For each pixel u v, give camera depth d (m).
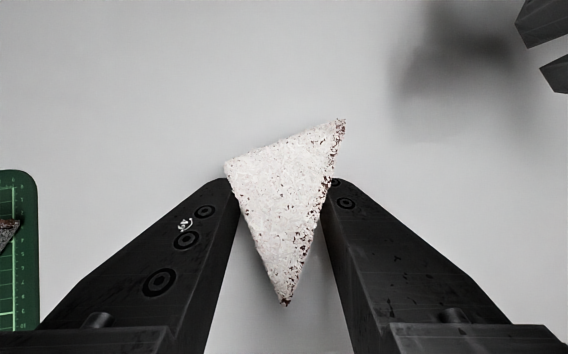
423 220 0.153
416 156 0.158
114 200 0.153
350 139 0.159
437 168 0.157
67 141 0.157
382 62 0.165
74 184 0.154
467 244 0.151
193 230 0.073
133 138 0.158
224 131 0.159
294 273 0.090
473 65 0.166
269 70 0.164
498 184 0.156
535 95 0.163
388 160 0.157
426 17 0.170
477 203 0.154
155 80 0.162
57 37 0.166
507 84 0.164
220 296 0.146
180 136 0.158
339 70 0.164
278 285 0.089
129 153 0.156
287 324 0.145
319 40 0.167
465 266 0.150
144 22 0.167
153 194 0.153
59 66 0.163
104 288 0.055
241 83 0.163
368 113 0.161
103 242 0.149
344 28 0.168
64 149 0.156
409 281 0.057
